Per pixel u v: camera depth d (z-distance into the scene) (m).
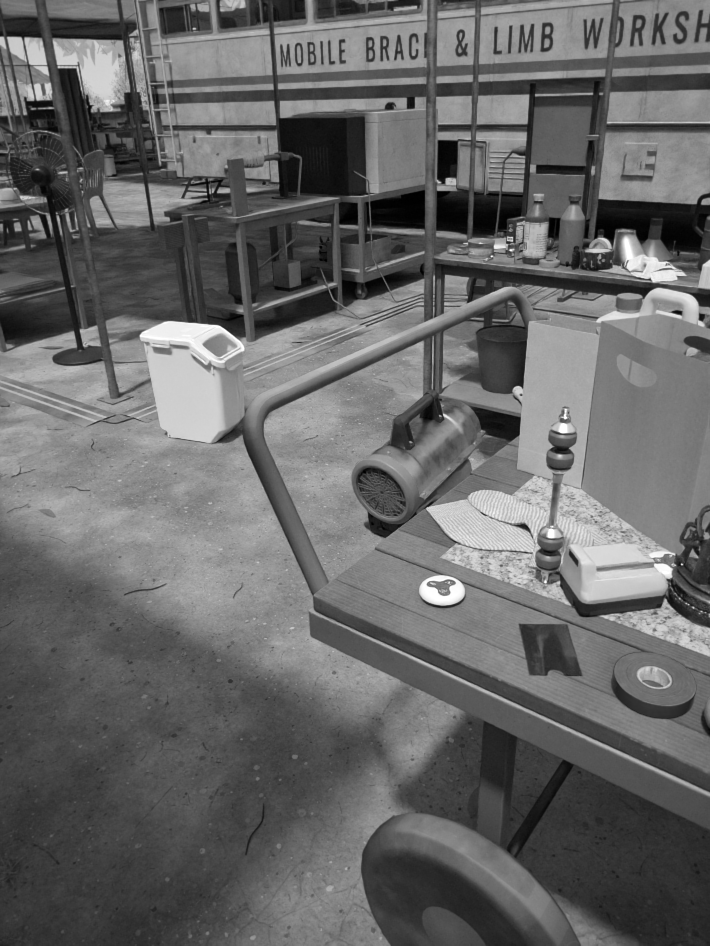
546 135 5.081
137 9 8.890
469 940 1.107
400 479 2.287
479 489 1.247
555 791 1.364
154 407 3.629
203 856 1.488
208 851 1.497
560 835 1.505
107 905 1.403
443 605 0.963
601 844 1.484
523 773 1.643
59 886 1.440
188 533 2.588
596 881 1.416
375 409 3.541
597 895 1.391
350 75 7.626
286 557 2.436
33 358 4.404
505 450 1.377
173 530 2.609
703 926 1.334
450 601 0.963
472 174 5.901
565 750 0.828
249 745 1.738
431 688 0.924
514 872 1.040
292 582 2.311
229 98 8.675
